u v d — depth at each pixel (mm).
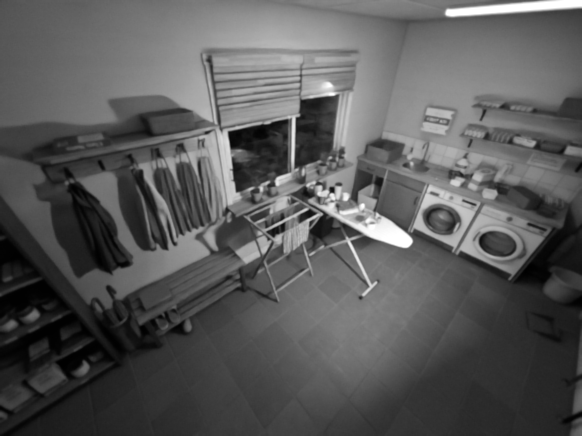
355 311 2546
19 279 1397
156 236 1968
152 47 1530
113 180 1703
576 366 2133
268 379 2017
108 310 1858
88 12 1290
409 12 2417
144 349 2206
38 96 1300
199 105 1872
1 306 1496
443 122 3197
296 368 2088
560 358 2186
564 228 2799
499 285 2852
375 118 3679
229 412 1833
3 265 1455
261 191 2492
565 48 2326
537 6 1685
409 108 3552
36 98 1298
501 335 2353
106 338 2006
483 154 3095
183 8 1550
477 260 3077
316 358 2157
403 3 1943
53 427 1755
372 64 3070
